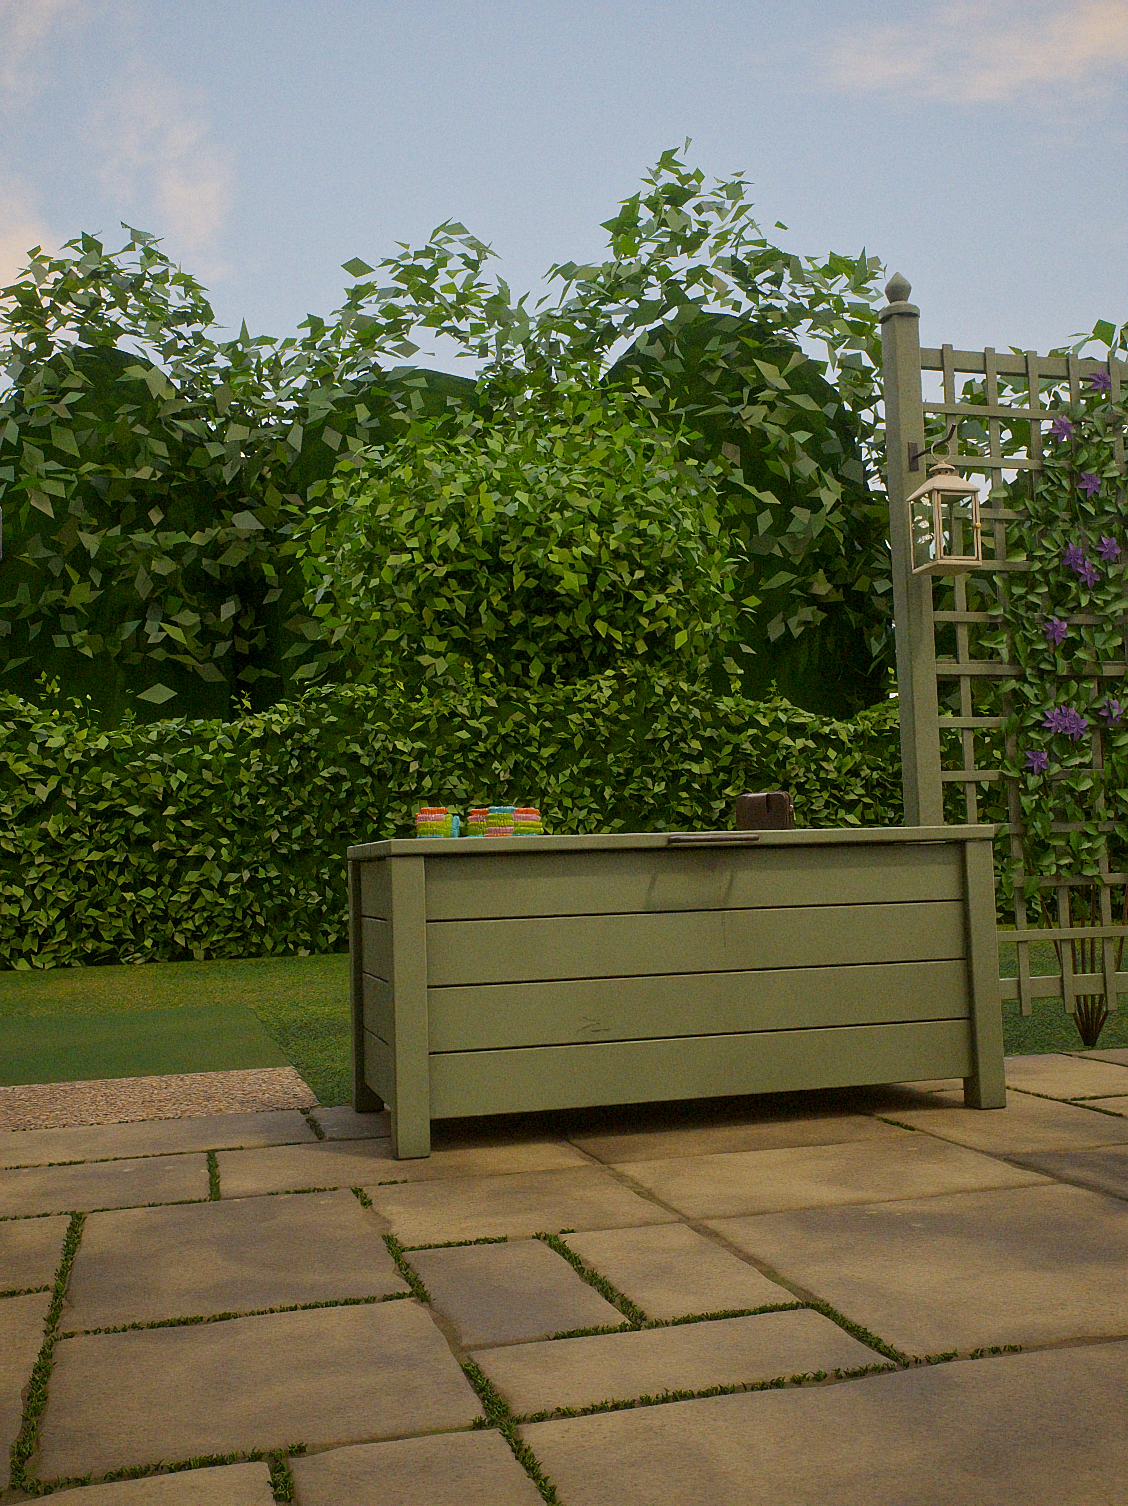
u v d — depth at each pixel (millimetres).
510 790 9400
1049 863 3490
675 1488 1144
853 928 2759
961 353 3591
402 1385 1392
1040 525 3584
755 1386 1359
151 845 8678
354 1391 1380
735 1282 1693
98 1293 1734
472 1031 2538
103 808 8514
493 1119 2847
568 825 9338
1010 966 6249
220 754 8712
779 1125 2686
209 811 8769
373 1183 2299
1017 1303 1585
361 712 9194
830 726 10094
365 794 9124
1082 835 3625
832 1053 2725
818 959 2734
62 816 8467
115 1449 1259
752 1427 1262
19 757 8502
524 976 2572
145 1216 2118
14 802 8436
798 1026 2711
